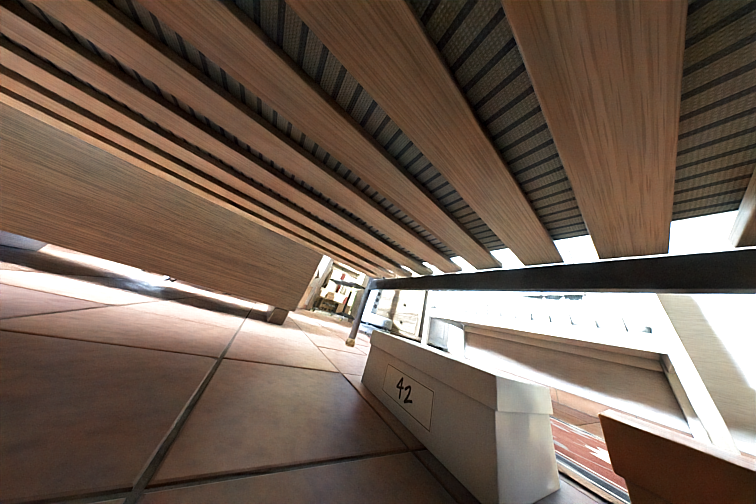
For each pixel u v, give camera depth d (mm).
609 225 232
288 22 158
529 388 236
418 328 1705
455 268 494
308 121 221
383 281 825
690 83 127
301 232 586
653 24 103
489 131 190
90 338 229
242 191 442
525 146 193
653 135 145
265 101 213
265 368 302
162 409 156
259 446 150
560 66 127
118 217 558
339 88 193
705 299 935
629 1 99
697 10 104
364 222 441
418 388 268
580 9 105
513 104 165
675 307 990
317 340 689
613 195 196
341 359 522
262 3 152
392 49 143
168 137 338
